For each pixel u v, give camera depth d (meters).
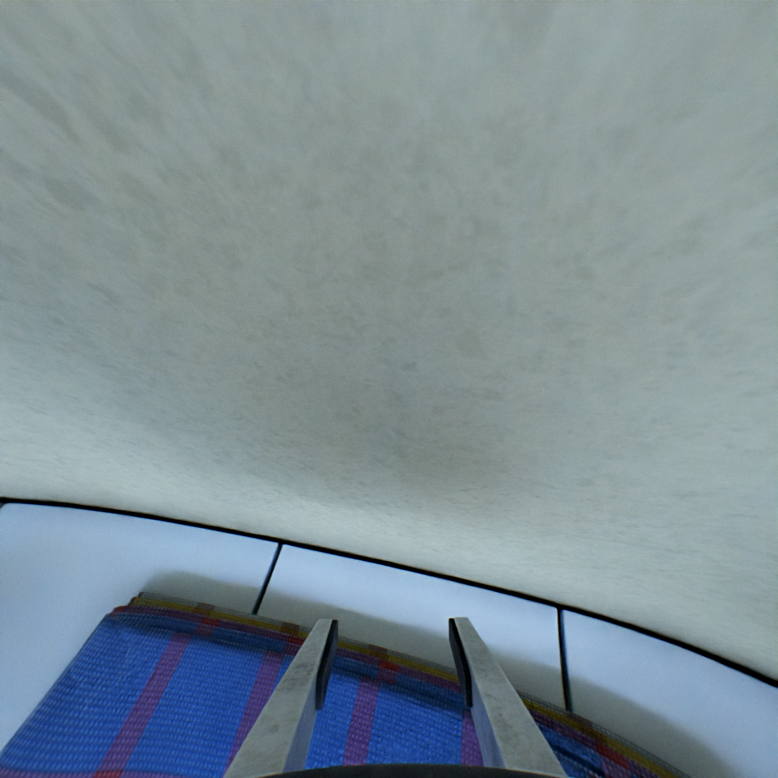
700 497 0.144
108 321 0.134
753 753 0.252
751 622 0.218
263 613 0.276
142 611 0.262
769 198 0.073
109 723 0.233
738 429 0.115
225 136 0.080
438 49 0.064
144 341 0.139
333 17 0.065
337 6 0.064
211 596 0.282
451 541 0.235
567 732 0.230
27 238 0.114
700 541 0.169
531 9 0.061
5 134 0.094
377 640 0.267
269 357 0.132
